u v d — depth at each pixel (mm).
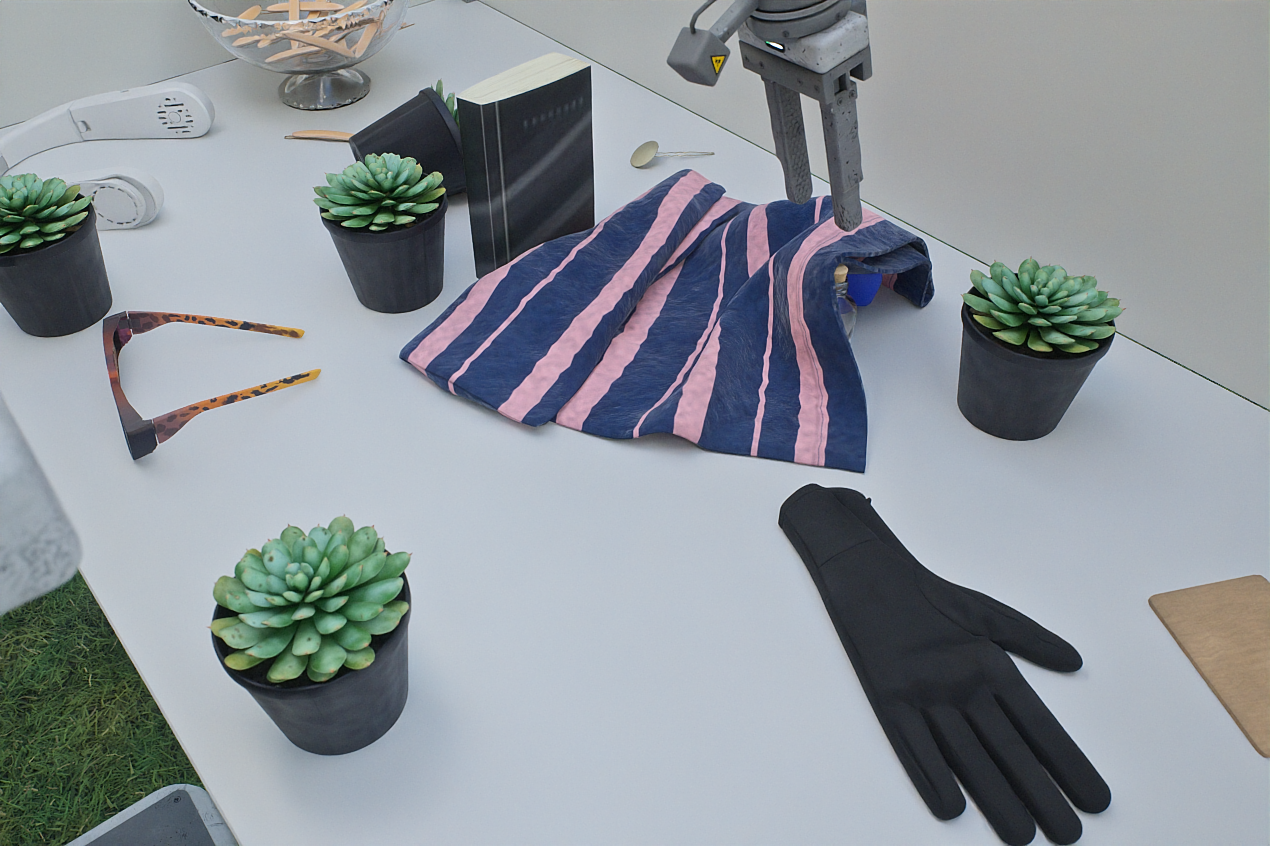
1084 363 713
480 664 639
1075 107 813
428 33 1329
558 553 703
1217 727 605
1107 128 801
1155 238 811
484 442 782
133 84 1214
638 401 804
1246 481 748
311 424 797
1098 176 824
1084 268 872
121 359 855
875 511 711
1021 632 634
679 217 926
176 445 781
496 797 576
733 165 1081
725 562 696
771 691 624
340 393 823
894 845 555
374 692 561
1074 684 627
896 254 836
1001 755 578
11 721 1467
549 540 711
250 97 1200
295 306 907
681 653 644
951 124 909
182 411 756
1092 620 661
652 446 778
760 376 817
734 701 619
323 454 773
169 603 674
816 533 689
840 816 567
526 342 833
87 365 850
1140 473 755
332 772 587
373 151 959
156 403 816
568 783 582
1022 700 599
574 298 862
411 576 689
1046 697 620
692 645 648
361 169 849
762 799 574
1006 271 753
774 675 632
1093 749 595
